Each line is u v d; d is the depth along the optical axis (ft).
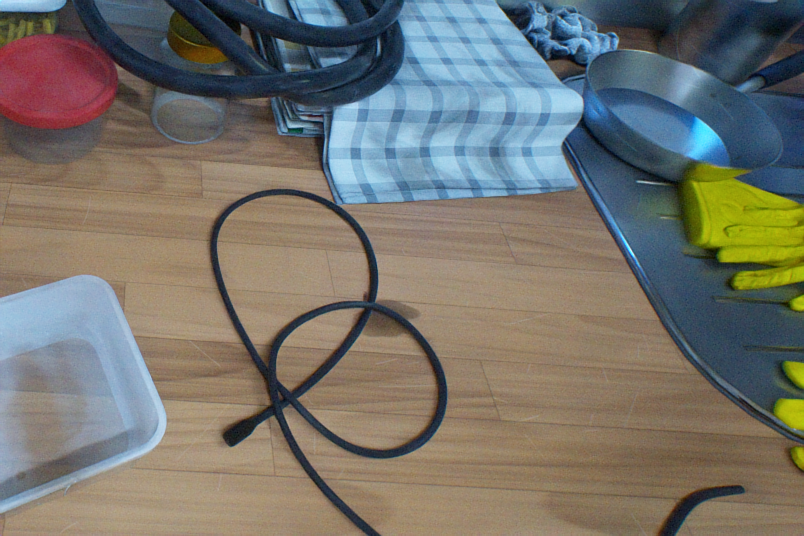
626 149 1.906
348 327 1.483
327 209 1.720
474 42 1.994
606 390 1.440
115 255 1.553
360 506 1.224
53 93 1.618
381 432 1.325
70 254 1.543
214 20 1.552
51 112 1.561
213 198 1.706
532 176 1.850
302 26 1.659
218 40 1.551
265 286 1.536
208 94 1.539
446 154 1.860
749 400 1.441
